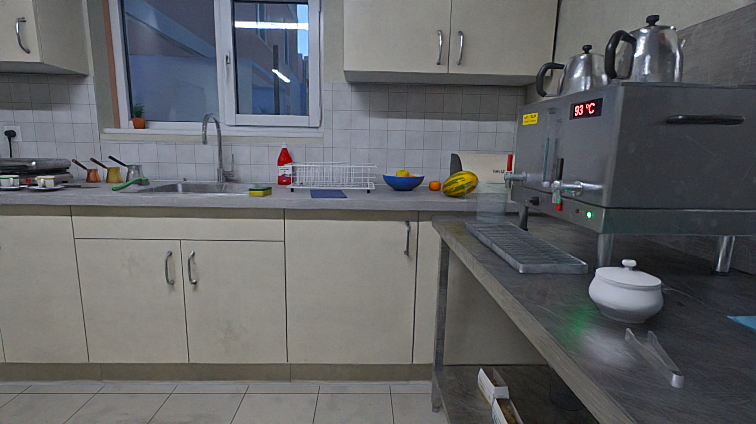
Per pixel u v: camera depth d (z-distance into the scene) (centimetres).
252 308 165.2
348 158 210.8
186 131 209.6
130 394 170.6
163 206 152.4
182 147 207.3
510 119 209.5
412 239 161.7
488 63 174.8
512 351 172.3
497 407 126.7
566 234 122.1
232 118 220.9
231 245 160.0
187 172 209.7
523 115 118.8
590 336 55.6
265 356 169.4
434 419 159.0
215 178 210.7
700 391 43.4
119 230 157.6
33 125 203.1
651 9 117.8
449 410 135.1
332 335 168.5
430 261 163.7
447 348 171.2
